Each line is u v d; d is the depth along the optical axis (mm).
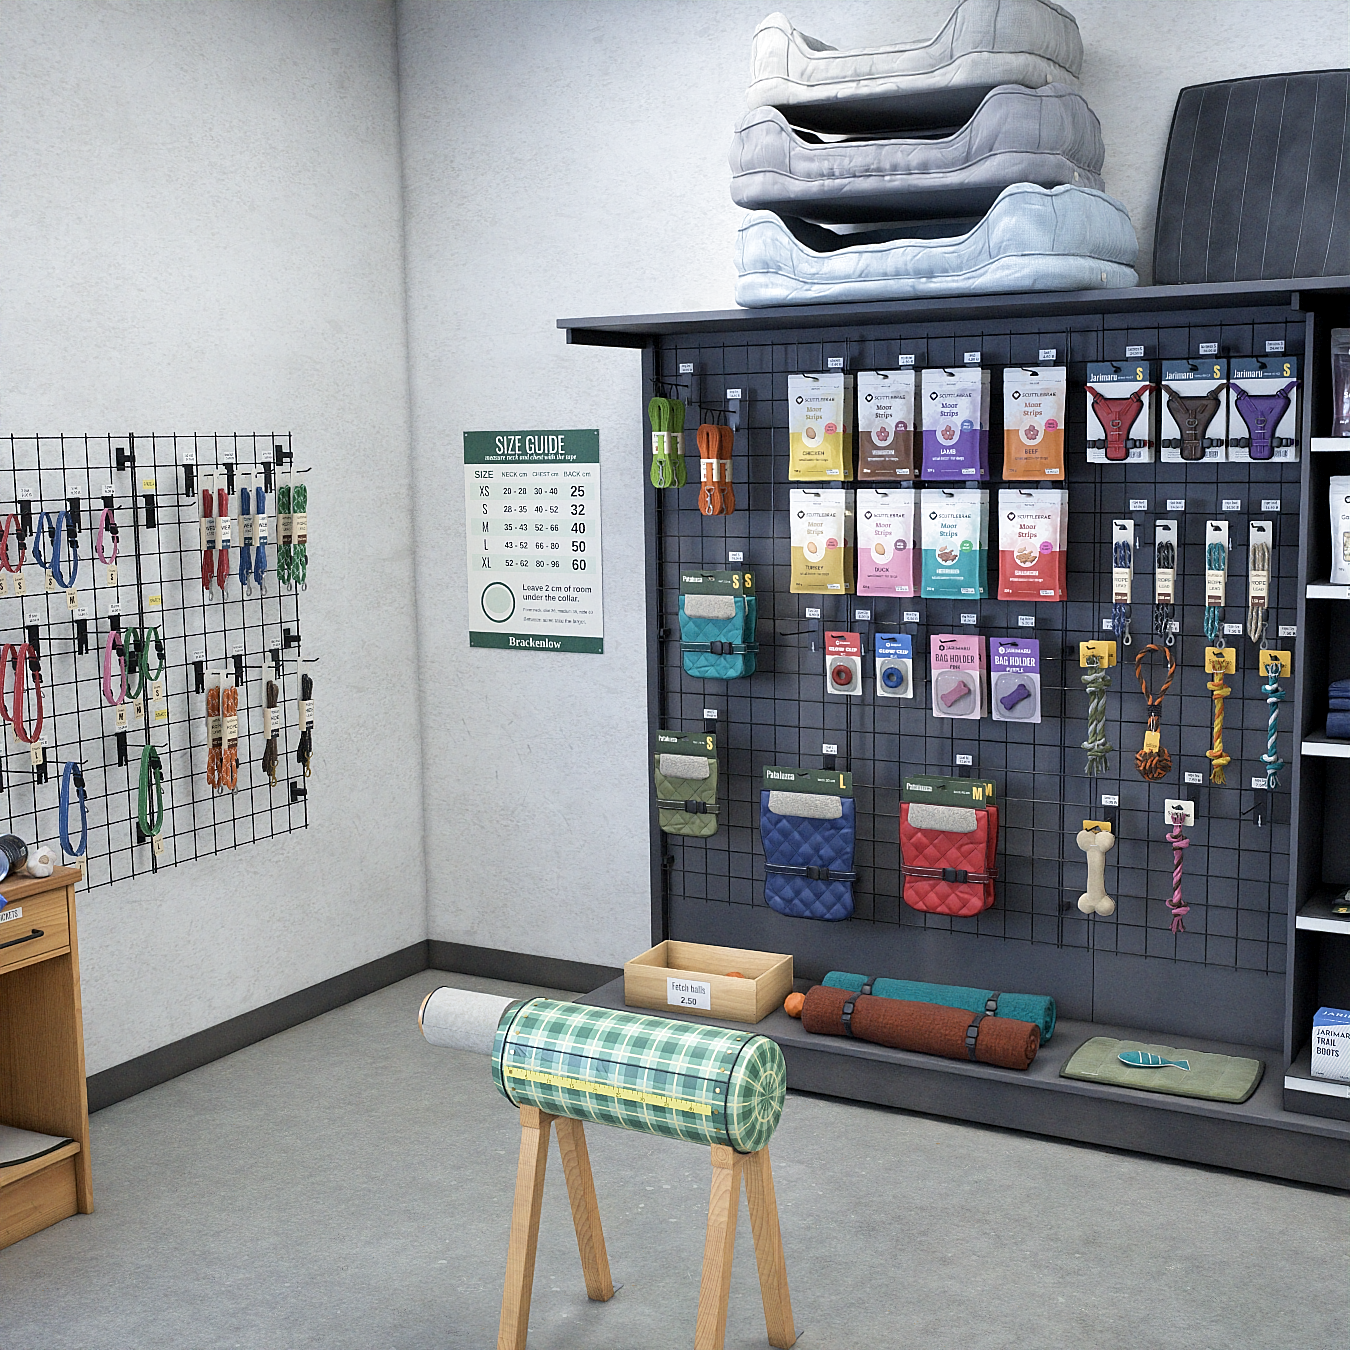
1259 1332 3452
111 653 4664
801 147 4277
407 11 5515
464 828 5788
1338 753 4062
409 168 5582
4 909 3813
